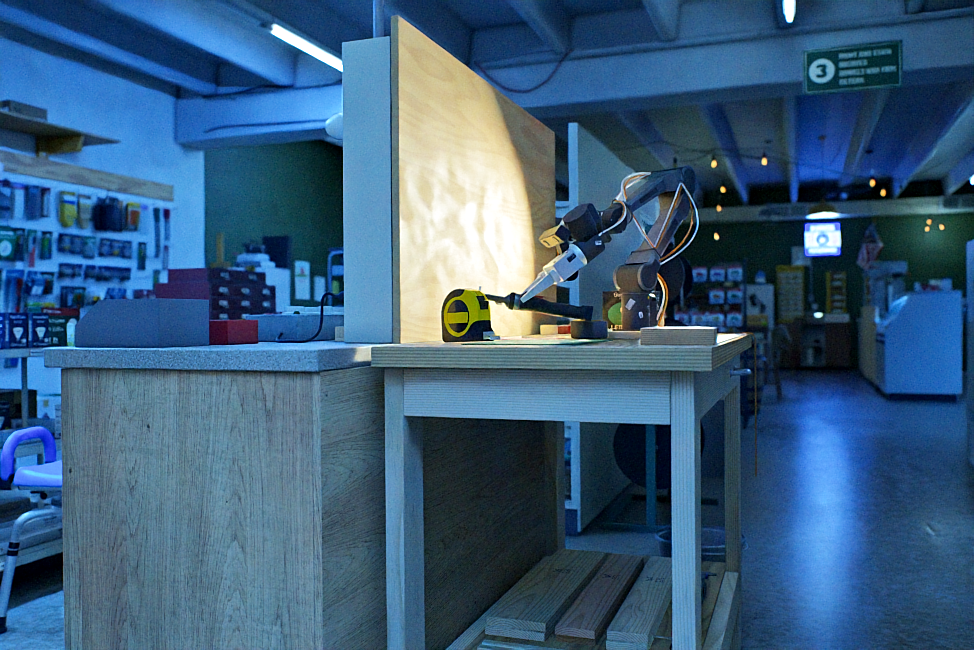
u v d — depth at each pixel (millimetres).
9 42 6227
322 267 10340
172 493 1532
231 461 1488
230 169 8671
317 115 7372
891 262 12538
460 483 2012
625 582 2168
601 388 1436
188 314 1627
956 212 14633
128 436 1566
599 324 1859
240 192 8825
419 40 1813
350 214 1755
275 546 1458
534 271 2589
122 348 1559
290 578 1449
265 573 1466
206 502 1507
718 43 6221
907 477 5009
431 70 1871
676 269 3836
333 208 10593
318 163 10266
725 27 6252
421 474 1637
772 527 3851
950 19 5702
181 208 7976
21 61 6324
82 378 1603
